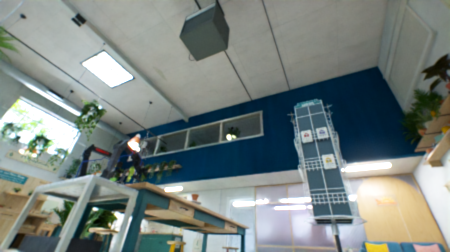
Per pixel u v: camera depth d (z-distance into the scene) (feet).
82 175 5.944
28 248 4.528
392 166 15.920
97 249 4.456
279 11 15.455
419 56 12.095
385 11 14.975
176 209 6.397
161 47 18.803
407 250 13.597
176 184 23.568
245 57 19.141
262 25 16.452
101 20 16.971
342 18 15.593
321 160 5.235
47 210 22.462
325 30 16.465
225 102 24.793
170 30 17.327
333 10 15.148
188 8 15.700
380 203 16.332
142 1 15.481
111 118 29.406
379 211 16.089
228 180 21.213
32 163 22.045
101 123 28.050
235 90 22.935
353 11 15.119
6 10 16.770
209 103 25.149
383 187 16.808
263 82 21.647
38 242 4.454
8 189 15.168
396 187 16.421
